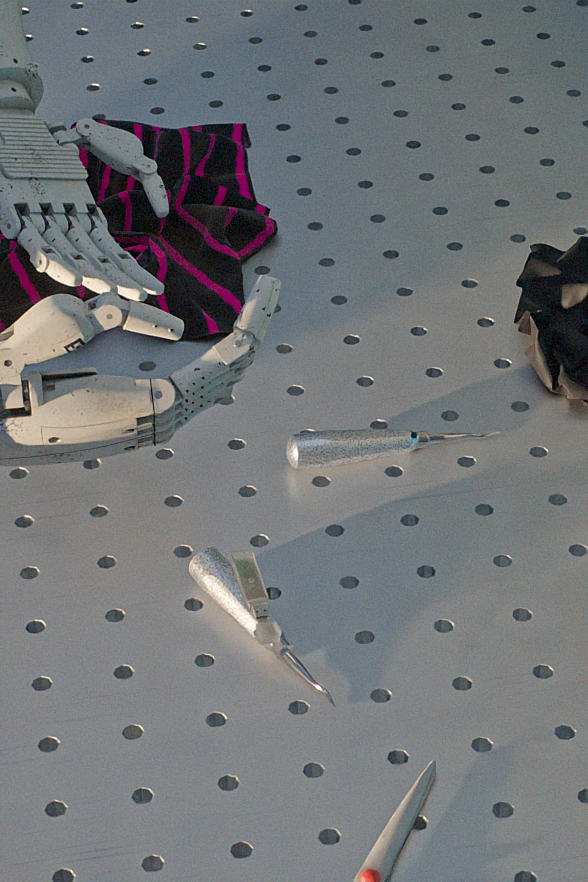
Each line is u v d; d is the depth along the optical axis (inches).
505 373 61.17
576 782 49.31
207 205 66.44
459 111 72.30
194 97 73.63
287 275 65.28
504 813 49.17
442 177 69.19
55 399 40.33
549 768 49.67
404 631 53.29
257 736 50.75
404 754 50.32
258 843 48.26
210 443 59.21
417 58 75.15
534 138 70.82
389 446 58.12
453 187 68.72
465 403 60.18
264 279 41.20
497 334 62.60
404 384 60.94
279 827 48.59
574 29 76.34
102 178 67.58
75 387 40.41
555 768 49.66
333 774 49.76
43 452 41.45
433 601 54.08
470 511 56.66
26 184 56.94
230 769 49.99
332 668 52.39
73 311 39.38
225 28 77.29
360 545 55.78
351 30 76.86
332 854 47.94
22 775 50.07
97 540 56.29
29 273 64.39
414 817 48.42
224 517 56.82
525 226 66.86
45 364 62.25
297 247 66.42
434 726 50.80
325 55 75.54
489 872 47.39
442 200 68.16
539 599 54.00
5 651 53.24
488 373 61.19
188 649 53.07
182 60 75.62
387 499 57.15
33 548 56.14
